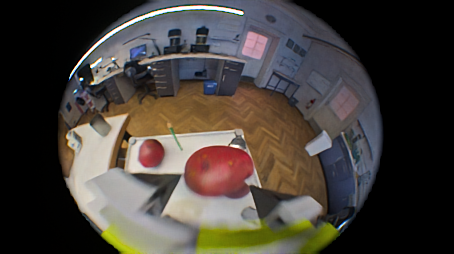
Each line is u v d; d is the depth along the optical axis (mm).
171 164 232
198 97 1817
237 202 199
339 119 1085
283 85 2656
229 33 1129
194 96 1822
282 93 2999
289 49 1310
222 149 100
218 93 1854
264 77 2381
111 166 172
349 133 721
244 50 1811
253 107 1923
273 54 1608
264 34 1190
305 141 1642
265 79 2466
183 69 1916
